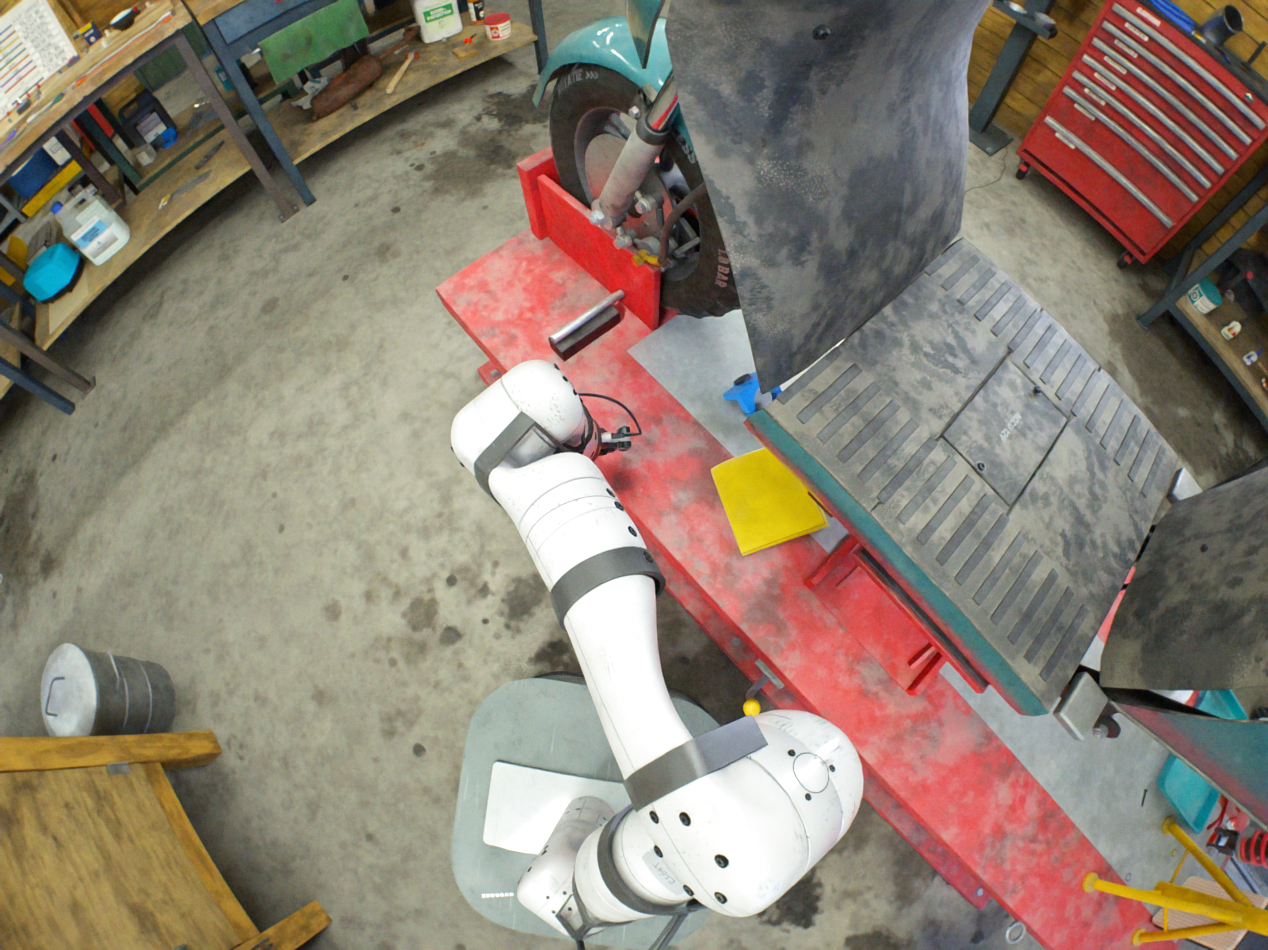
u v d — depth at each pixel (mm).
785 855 208
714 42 254
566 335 809
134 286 1533
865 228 405
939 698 681
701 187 461
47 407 1339
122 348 1429
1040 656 412
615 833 360
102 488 1243
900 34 265
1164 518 447
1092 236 1749
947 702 679
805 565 744
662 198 606
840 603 721
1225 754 245
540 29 1715
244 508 1248
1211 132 997
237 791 993
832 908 974
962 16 286
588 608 293
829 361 503
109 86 802
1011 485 468
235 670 1100
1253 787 225
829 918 965
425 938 915
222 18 906
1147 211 1392
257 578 1186
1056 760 643
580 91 578
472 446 367
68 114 754
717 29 245
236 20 942
